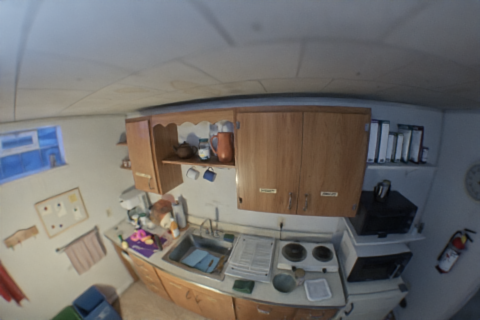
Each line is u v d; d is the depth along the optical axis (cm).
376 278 71.0
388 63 29.2
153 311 108.0
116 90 52.4
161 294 118.7
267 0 15.5
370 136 77.1
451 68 18.2
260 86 72.1
